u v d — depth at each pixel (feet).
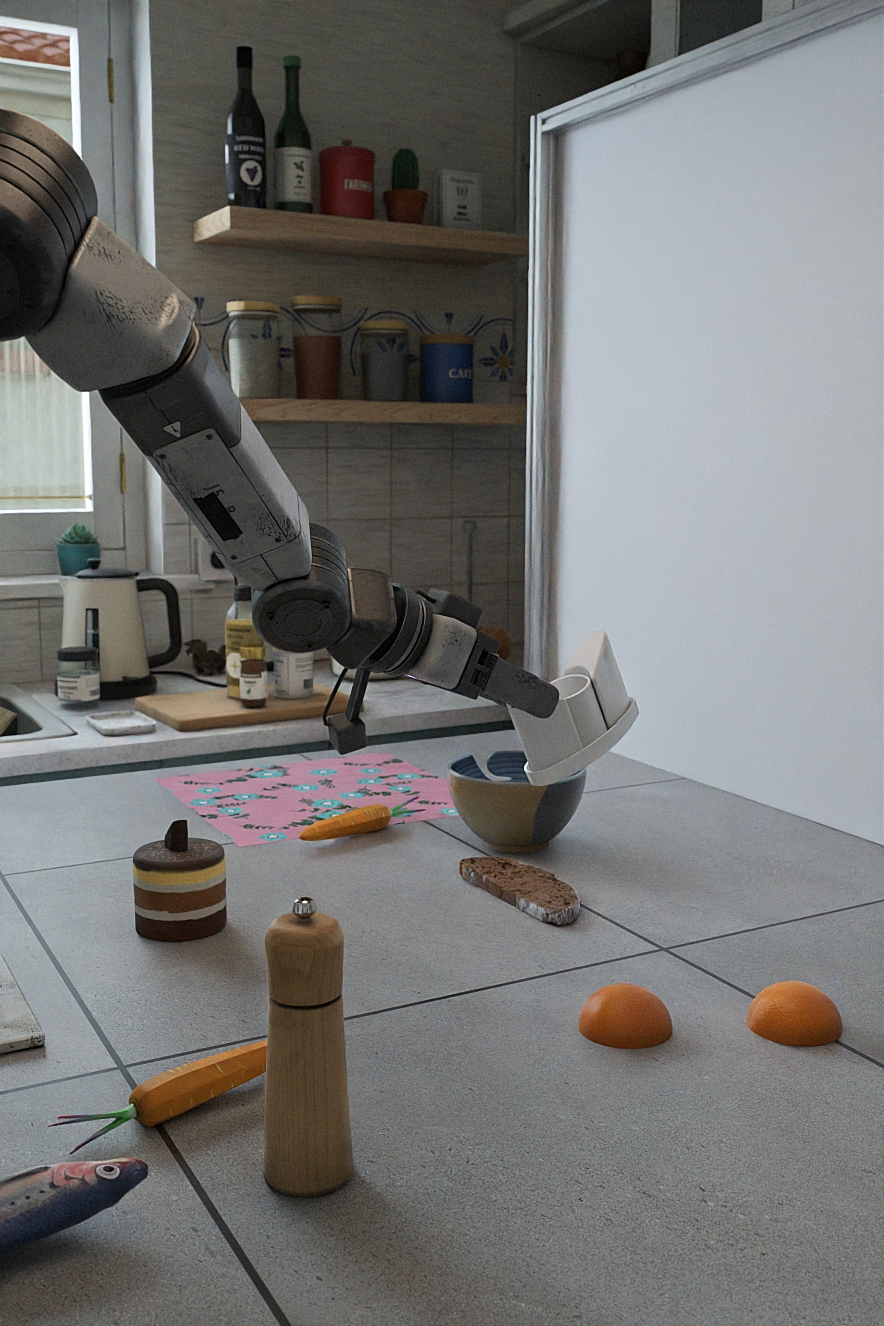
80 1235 2.450
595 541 6.455
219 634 8.723
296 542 2.915
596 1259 2.387
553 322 6.630
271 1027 2.570
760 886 4.463
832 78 4.876
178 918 3.915
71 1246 2.415
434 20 8.899
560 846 4.910
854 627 4.985
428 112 8.973
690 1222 2.503
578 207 6.378
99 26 8.177
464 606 3.316
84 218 2.452
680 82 5.585
